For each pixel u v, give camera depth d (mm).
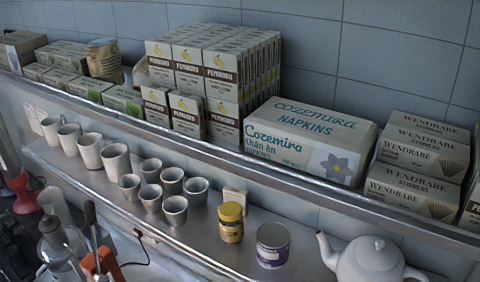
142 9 775
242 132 559
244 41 534
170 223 838
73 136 1060
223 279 1212
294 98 673
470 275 615
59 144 1155
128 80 817
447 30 458
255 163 507
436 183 416
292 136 472
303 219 827
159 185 888
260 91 574
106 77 756
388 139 446
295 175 476
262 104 558
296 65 634
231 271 709
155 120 619
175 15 730
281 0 584
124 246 1520
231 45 520
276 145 491
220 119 558
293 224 837
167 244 803
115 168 950
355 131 463
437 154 415
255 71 542
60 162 1075
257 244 718
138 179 924
